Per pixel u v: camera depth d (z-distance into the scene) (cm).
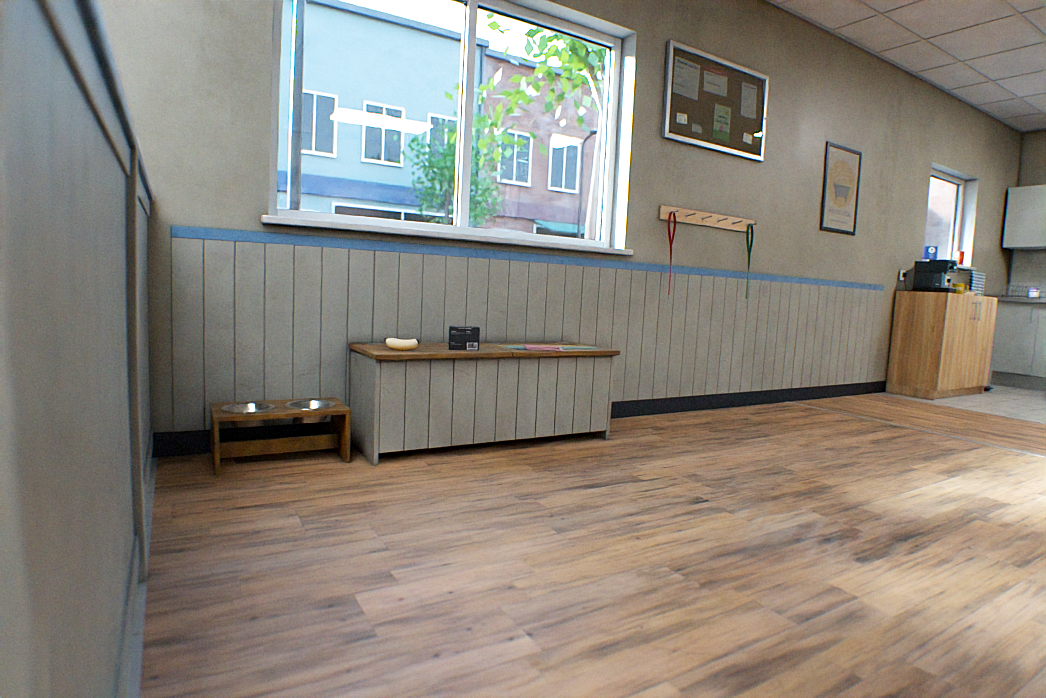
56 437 51.8
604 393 291.2
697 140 352.8
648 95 333.8
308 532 169.6
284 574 144.3
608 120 339.3
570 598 140.5
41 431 46.0
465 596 139.1
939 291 473.3
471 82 292.0
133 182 125.8
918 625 132.1
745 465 260.5
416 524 179.9
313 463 234.0
